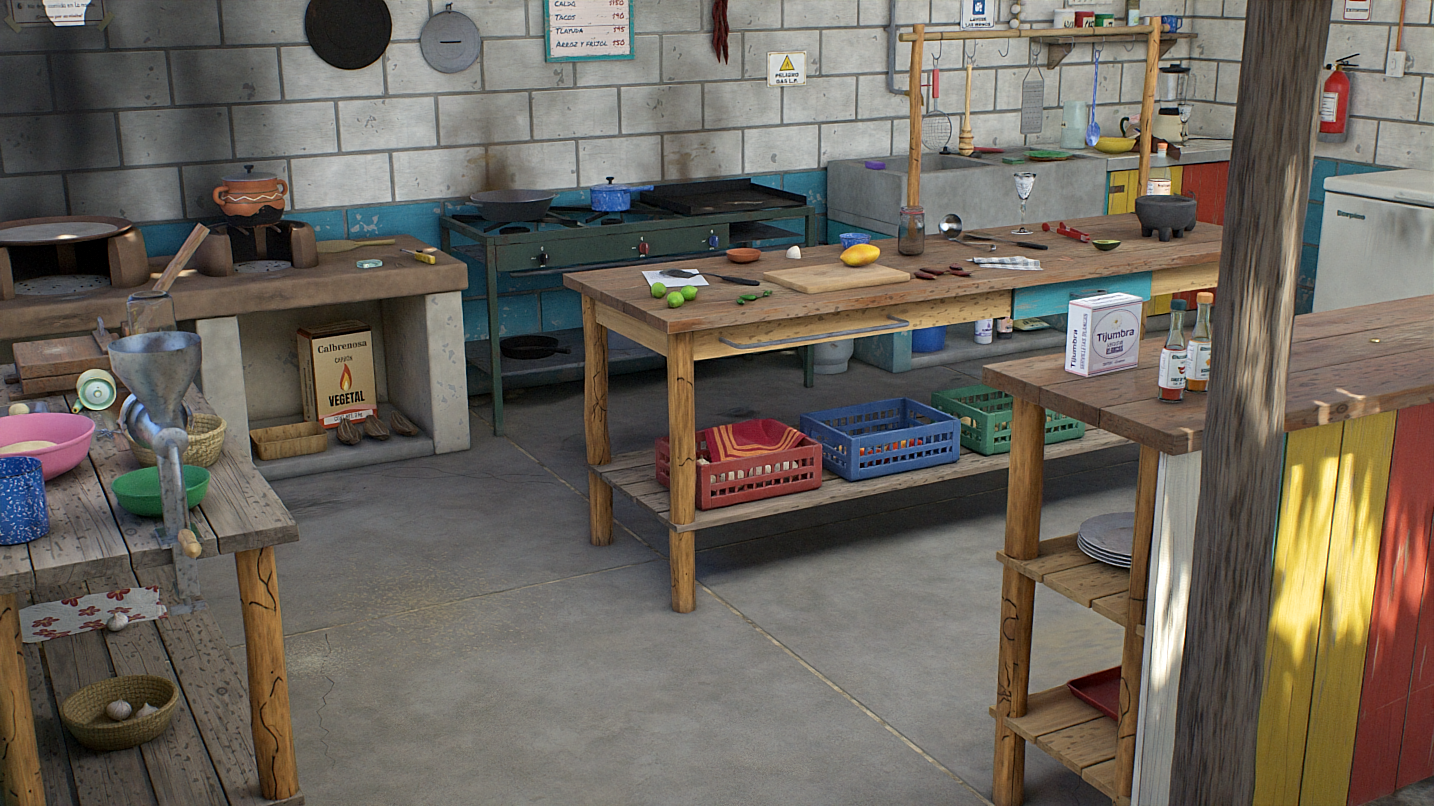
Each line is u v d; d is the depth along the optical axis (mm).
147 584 3832
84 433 2997
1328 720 3040
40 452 2807
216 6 5487
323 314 5864
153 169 5529
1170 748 2828
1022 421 2981
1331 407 2723
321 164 5815
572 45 6161
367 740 3536
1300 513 2834
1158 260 4680
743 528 4842
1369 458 2890
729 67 6541
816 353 6606
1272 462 2321
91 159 5418
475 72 6011
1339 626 2979
